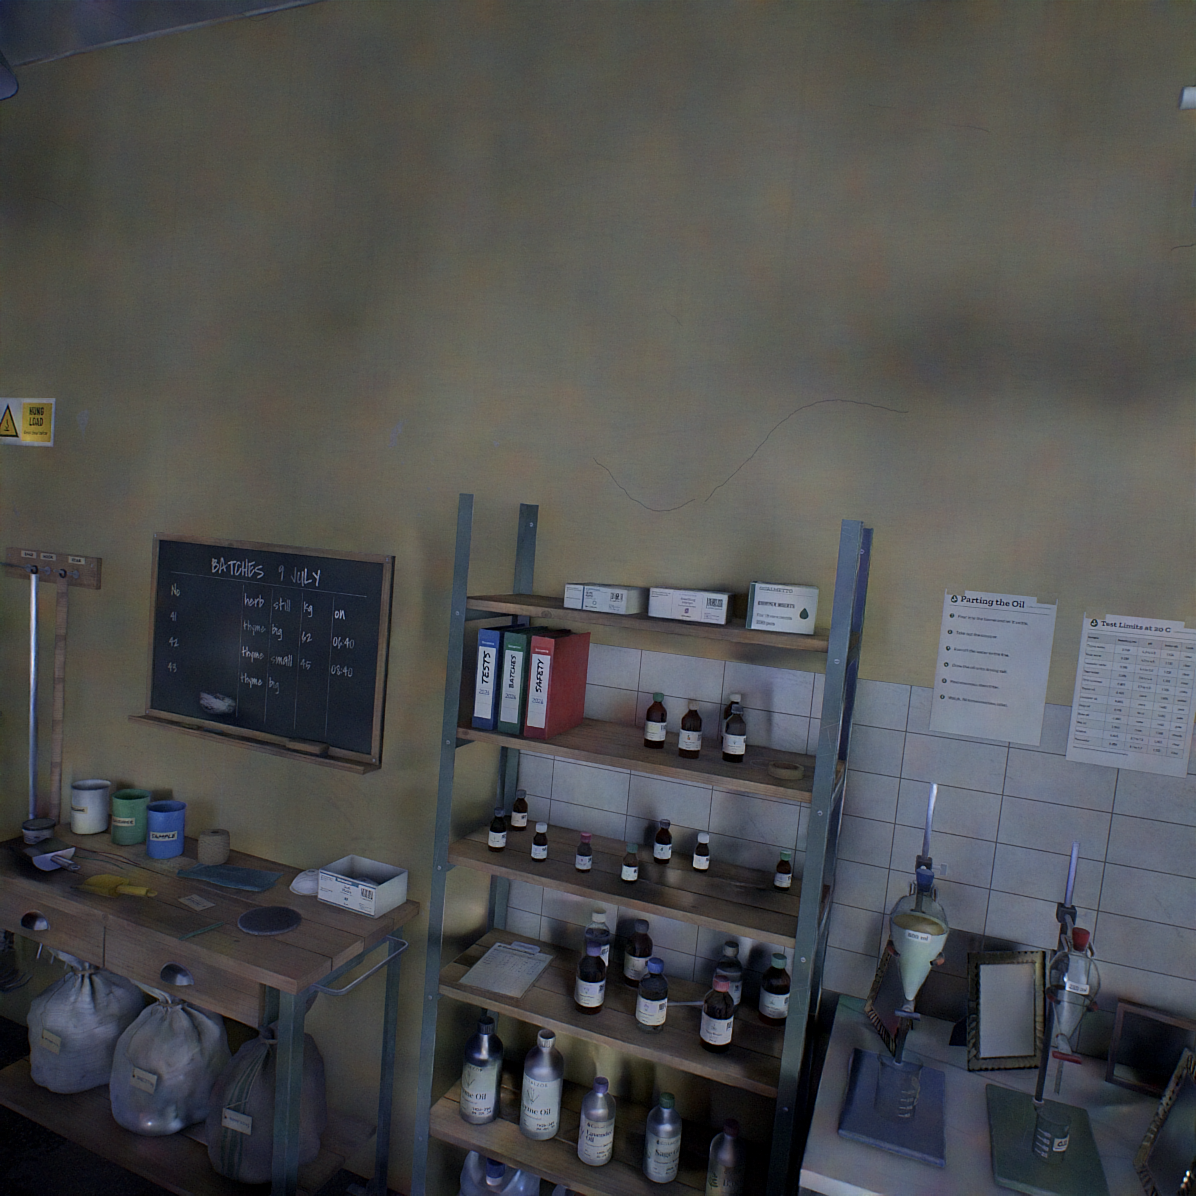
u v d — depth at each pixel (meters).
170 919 2.033
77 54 2.626
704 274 1.914
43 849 2.338
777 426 1.868
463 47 2.118
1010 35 1.664
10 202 2.764
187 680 2.520
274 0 2.293
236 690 2.450
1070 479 1.660
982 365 1.710
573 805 2.085
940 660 1.761
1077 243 1.638
